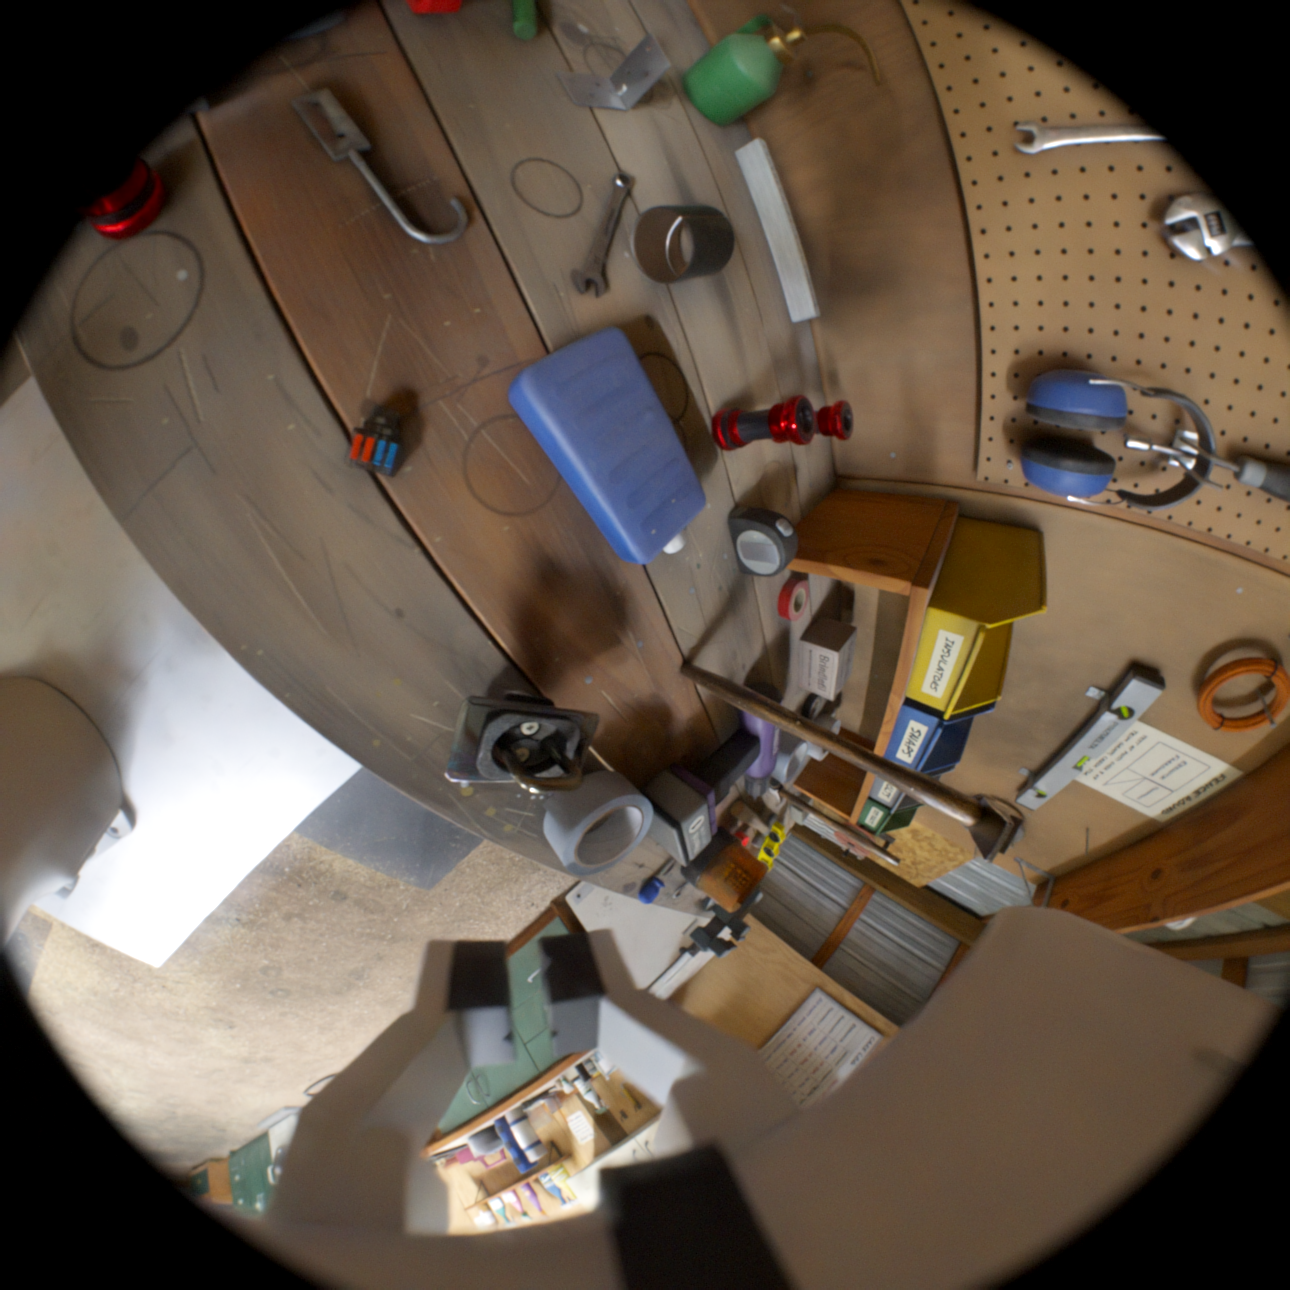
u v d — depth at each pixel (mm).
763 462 346
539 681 257
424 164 62
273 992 622
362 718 174
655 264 178
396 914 1052
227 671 140
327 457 119
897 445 358
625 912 1560
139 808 85
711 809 379
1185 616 143
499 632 223
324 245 62
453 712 217
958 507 339
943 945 1257
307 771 197
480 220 102
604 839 346
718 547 343
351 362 106
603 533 243
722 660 414
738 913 703
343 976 886
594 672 291
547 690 265
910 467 365
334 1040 842
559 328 168
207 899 125
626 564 276
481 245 112
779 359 307
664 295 199
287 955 691
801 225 216
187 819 119
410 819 1024
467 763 184
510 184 96
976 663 347
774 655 504
